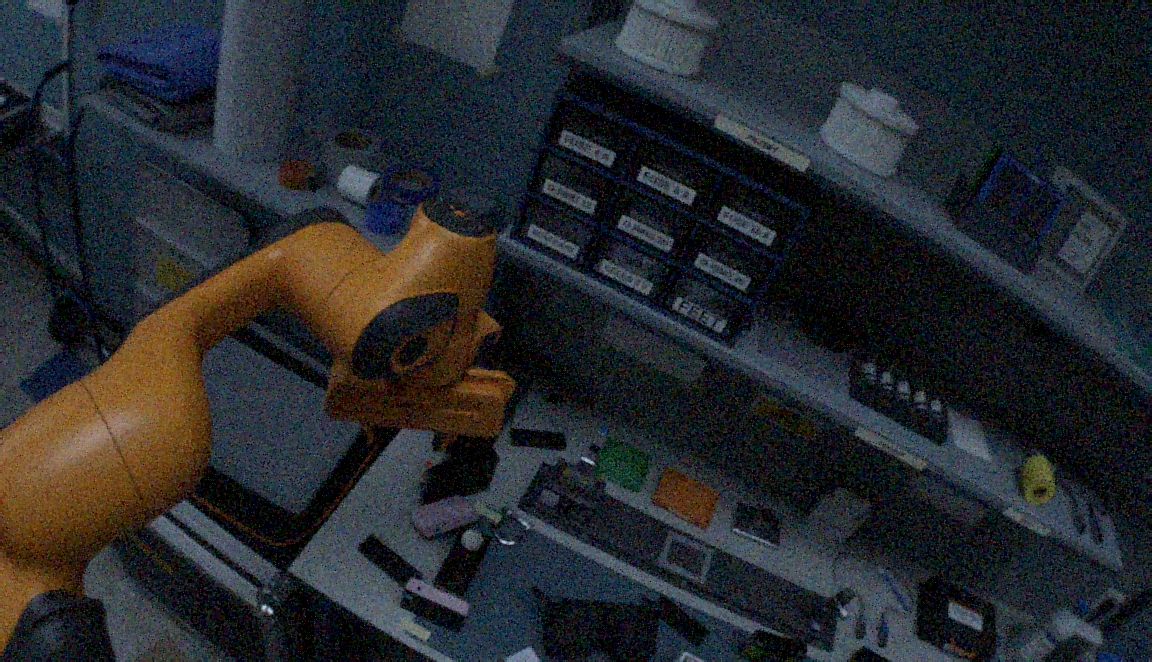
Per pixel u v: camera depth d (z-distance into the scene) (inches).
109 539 13.56
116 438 13.44
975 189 31.44
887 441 37.65
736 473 55.90
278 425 55.63
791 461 53.24
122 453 13.47
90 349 82.13
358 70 49.82
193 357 16.95
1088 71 30.96
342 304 20.56
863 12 35.50
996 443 41.26
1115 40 28.99
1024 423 43.56
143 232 67.69
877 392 38.81
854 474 51.69
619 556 46.01
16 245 89.02
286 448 54.20
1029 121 34.50
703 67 37.09
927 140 36.84
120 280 78.90
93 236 76.70
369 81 50.04
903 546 53.76
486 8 43.78
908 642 47.06
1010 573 51.02
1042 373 41.08
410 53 47.59
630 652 38.54
